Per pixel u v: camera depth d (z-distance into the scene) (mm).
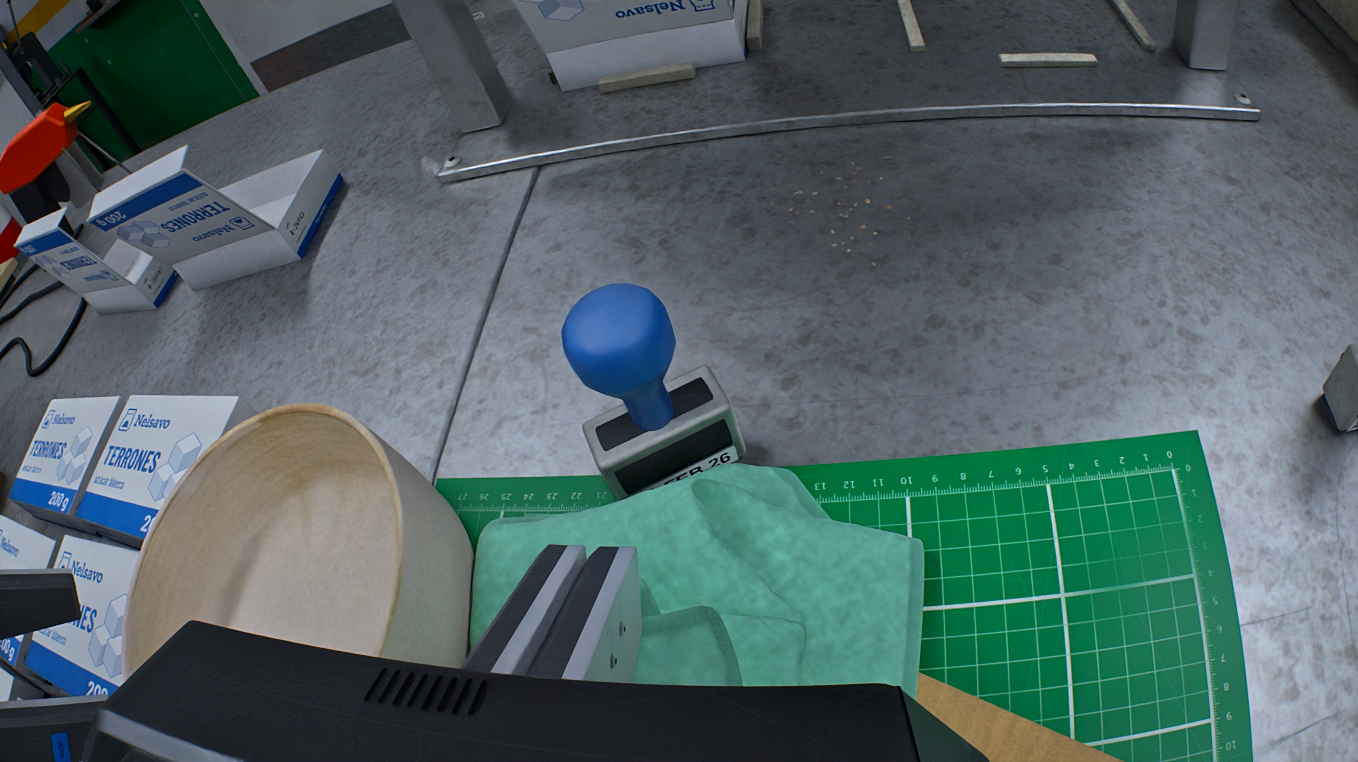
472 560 255
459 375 331
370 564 267
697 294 320
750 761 61
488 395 318
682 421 236
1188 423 219
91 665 247
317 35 2586
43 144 551
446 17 376
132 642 226
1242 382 220
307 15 2503
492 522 249
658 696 71
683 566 215
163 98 3108
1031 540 213
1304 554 175
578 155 405
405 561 209
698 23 394
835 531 226
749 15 429
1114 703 173
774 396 279
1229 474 203
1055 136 322
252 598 275
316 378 360
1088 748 163
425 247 399
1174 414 223
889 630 204
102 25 2666
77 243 395
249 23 2525
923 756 61
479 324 348
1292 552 177
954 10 399
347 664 75
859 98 363
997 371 257
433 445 310
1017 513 220
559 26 399
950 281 288
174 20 2691
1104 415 233
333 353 368
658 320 203
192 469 267
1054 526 213
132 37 2753
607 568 127
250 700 66
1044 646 192
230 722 62
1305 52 315
